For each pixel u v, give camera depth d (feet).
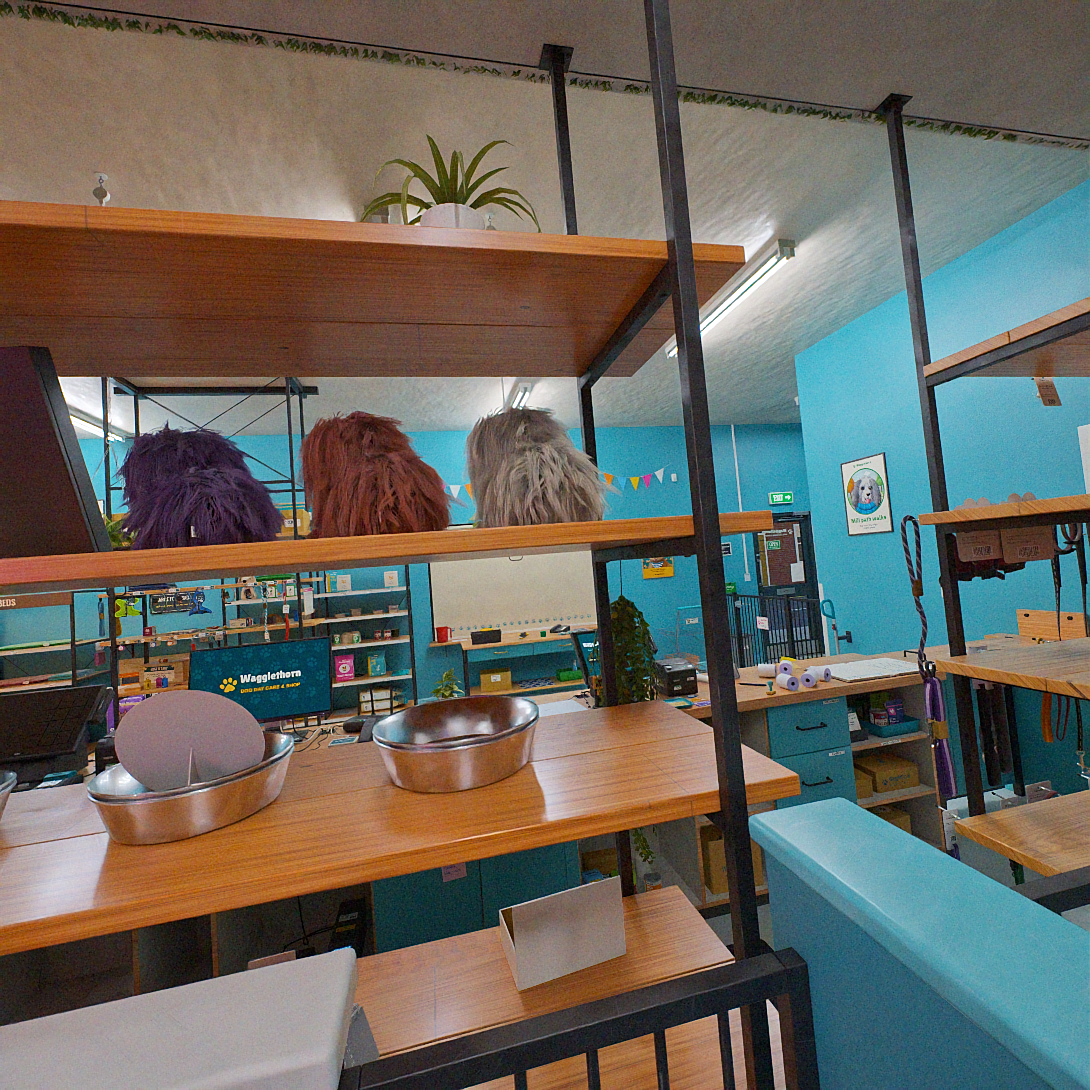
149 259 2.073
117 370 3.054
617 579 22.903
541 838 2.071
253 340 2.820
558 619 22.384
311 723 18.497
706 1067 2.354
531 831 2.065
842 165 8.231
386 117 6.715
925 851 1.691
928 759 8.442
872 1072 1.530
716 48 3.992
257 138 6.873
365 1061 2.442
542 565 22.417
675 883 7.913
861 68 4.260
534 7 3.594
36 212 1.844
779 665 8.907
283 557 1.940
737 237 9.906
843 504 14.845
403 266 2.257
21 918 1.724
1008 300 10.375
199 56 5.762
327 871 1.899
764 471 24.844
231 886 1.831
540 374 3.664
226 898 1.826
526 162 7.650
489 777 2.473
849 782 7.956
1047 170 8.732
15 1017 6.354
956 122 4.902
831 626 15.612
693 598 23.614
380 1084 1.475
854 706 9.475
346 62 5.961
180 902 1.795
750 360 16.439
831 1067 1.700
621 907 3.078
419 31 3.691
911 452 12.664
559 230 9.271
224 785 2.218
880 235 10.219
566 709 7.592
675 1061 2.393
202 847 2.105
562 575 22.569
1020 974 1.197
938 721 4.298
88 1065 1.381
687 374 2.261
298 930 7.515
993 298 10.641
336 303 2.513
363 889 7.777
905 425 12.773
